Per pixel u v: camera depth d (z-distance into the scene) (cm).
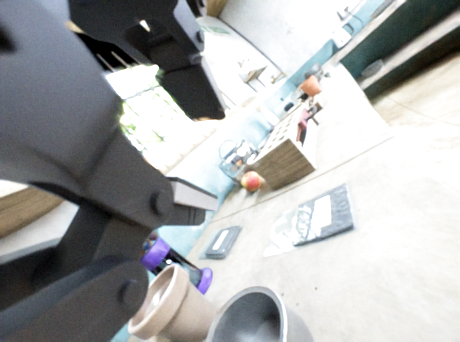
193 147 76.8
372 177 18.2
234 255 32.6
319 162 33.4
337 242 16.5
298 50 199.6
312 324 11.5
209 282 30.2
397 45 149.1
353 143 27.1
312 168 32.6
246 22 204.0
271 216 33.4
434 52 144.8
